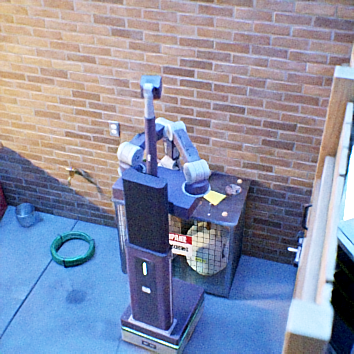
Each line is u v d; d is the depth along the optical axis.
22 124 3.943
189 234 3.775
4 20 3.446
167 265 2.929
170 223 3.782
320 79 3.079
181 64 3.274
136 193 2.683
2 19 3.446
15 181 4.337
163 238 2.813
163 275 2.962
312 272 1.809
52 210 4.424
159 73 3.359
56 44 3.442
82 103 3.670
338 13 2.830
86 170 4.042
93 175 4.050
